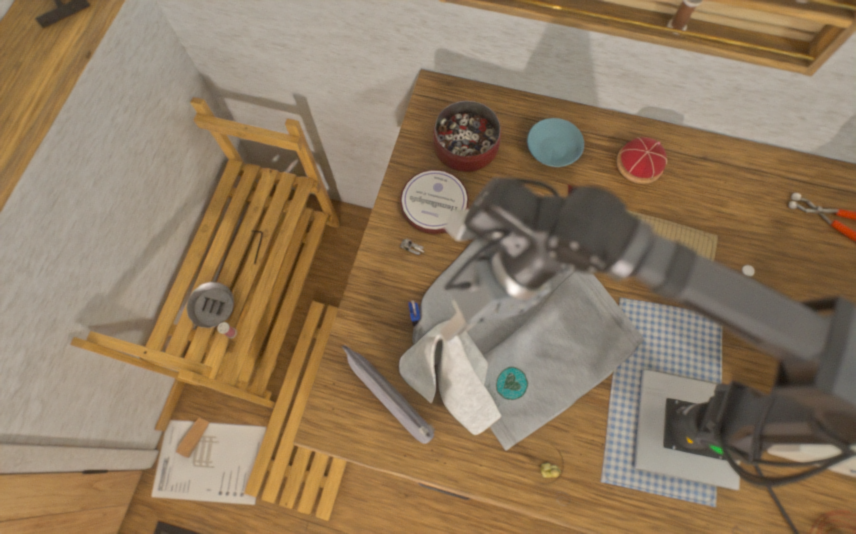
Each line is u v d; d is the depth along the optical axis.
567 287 0.914
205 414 1.608
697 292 0.447
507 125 1.042
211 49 1.230
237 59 1.239
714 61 0.881
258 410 1.608
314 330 1.662
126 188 1.180
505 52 0.991
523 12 0.820
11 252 0.935
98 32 0.809
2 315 0.949
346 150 1.498
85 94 1.005
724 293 0.447
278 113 1.413
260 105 1.400
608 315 0.909
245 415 1.604
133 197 1.210
